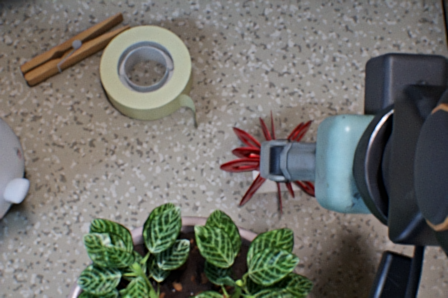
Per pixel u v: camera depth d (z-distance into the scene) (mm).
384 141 313
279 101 610
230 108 610
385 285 312
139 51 609
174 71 599
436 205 230
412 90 280
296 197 589
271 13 631
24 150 606
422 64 333
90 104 615
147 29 609
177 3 636
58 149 605
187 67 599
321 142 347
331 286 570
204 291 420
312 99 610
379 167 313
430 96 273
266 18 630
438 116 232
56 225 589
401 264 312
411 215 273
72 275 578
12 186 530
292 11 631
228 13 632
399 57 332
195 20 631
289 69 617
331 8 630
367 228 581
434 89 279
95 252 421
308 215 585
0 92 620
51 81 621
